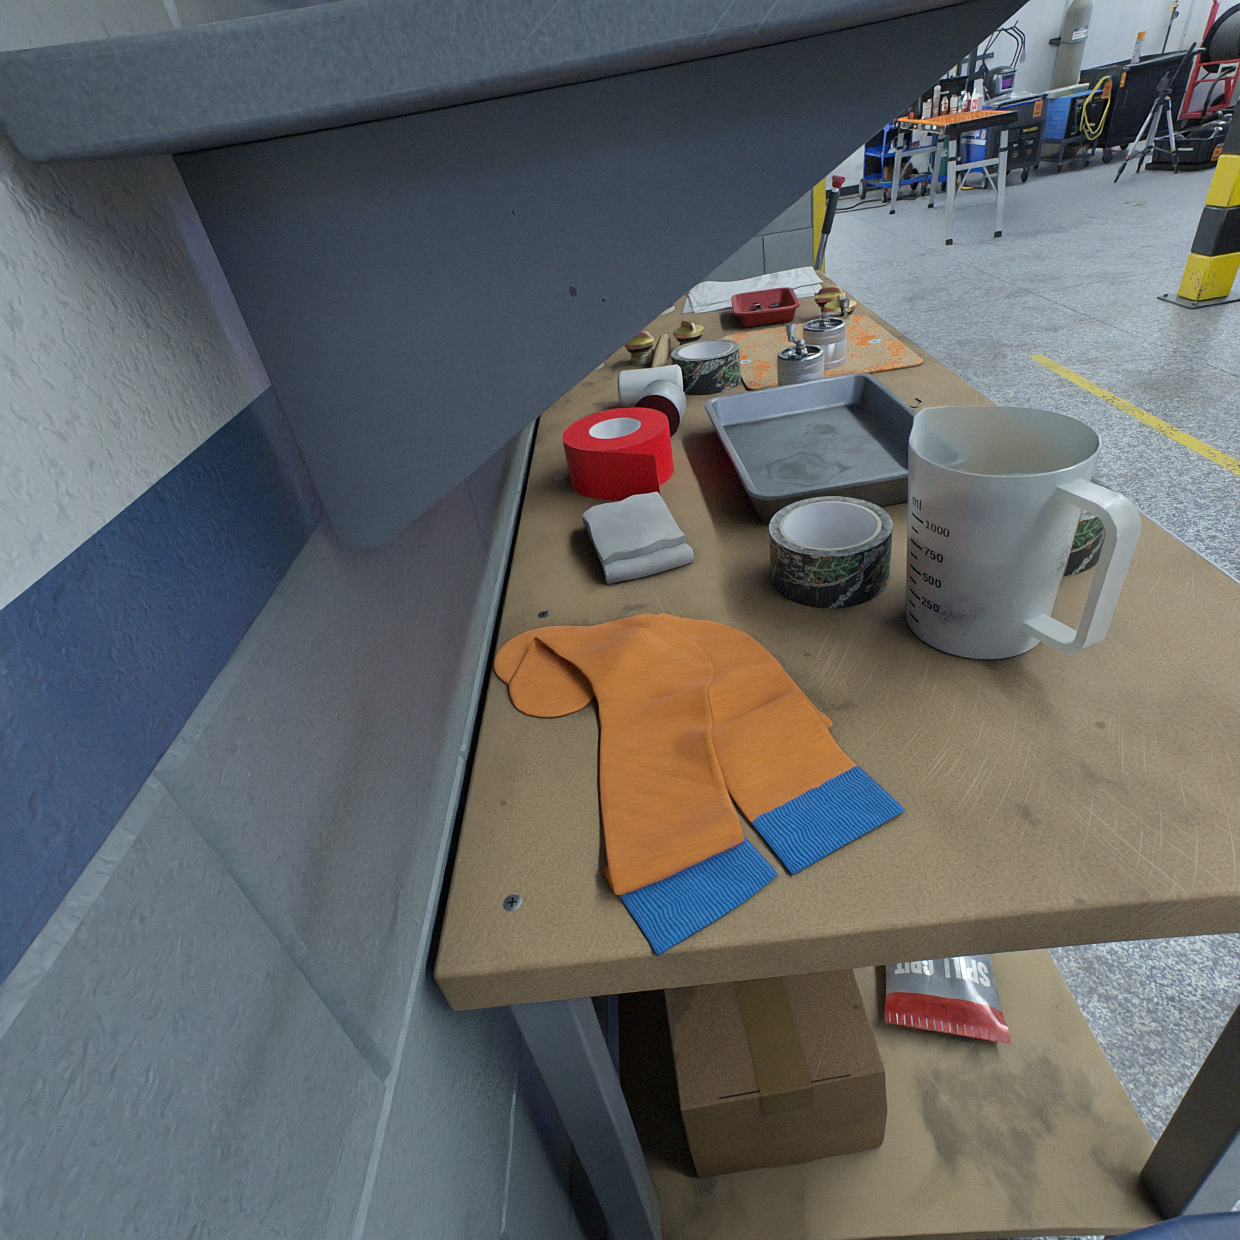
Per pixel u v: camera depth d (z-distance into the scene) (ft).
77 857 0.636
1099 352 10.824
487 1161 1.536
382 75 0.621
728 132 0.872
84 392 0.719
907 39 0.829
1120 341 11.047
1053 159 24.120
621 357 4.253
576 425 2.886
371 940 1.151
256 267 0.940
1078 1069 2.603
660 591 2.190
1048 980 2.850
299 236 0.921
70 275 0.726
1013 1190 2.368
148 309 0.832
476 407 1.051
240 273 0.944
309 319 0.977
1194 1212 2.183
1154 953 3.878
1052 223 18.144
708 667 1.841
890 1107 2.586
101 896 0.656
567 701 1.833
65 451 0.685
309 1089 0.935
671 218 0.921
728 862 1.381
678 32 0.610
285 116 0.636
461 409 1.052
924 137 26.318
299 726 1.029
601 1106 1.754
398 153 0.875
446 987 1.313
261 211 0.905
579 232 0.927
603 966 1.288
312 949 0.982
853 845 1.382
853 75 0.845
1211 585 1.835
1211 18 24.541
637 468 2.603
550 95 0.847
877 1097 2.279
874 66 0.841
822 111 0.863
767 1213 2.403
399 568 1.502
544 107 0.853
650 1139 2.615
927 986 2.784
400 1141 1.163
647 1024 2.938
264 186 0.890
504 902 1.395
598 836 1.490
